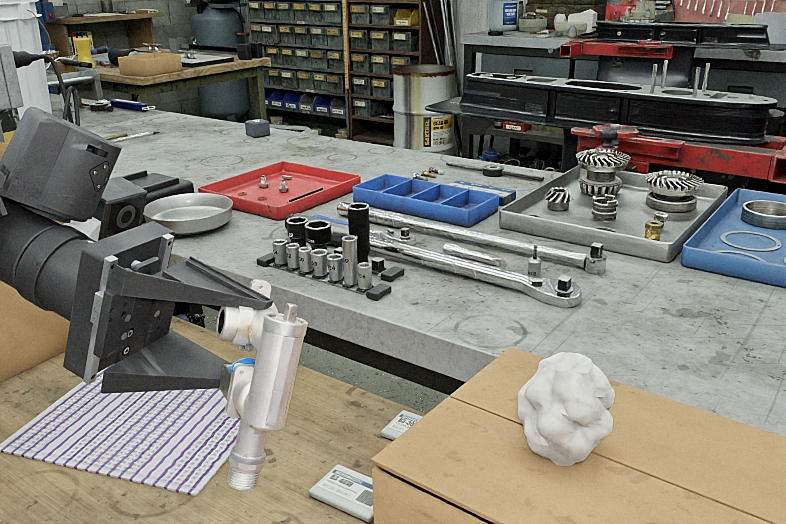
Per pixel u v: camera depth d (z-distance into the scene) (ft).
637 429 1.847
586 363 1.675
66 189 1.665
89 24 17.687
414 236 3.522
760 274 3.046
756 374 2.404
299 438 2.664
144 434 2.685
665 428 1.849
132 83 10.044
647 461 1.730
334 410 2.826
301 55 17.135
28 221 1.695
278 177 4.636
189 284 1.575
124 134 5.753
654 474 1.686
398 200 3.947
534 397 1.652
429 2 14.914
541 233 3.592
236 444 1.615
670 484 1.654
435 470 1.712
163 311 1.748
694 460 1.730
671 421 1.876
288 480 2.450
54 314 3.203
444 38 15.947
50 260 1.636
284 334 1.504
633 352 2.549
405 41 15.451
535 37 12.405
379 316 2.836
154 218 3.854
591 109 5.277
